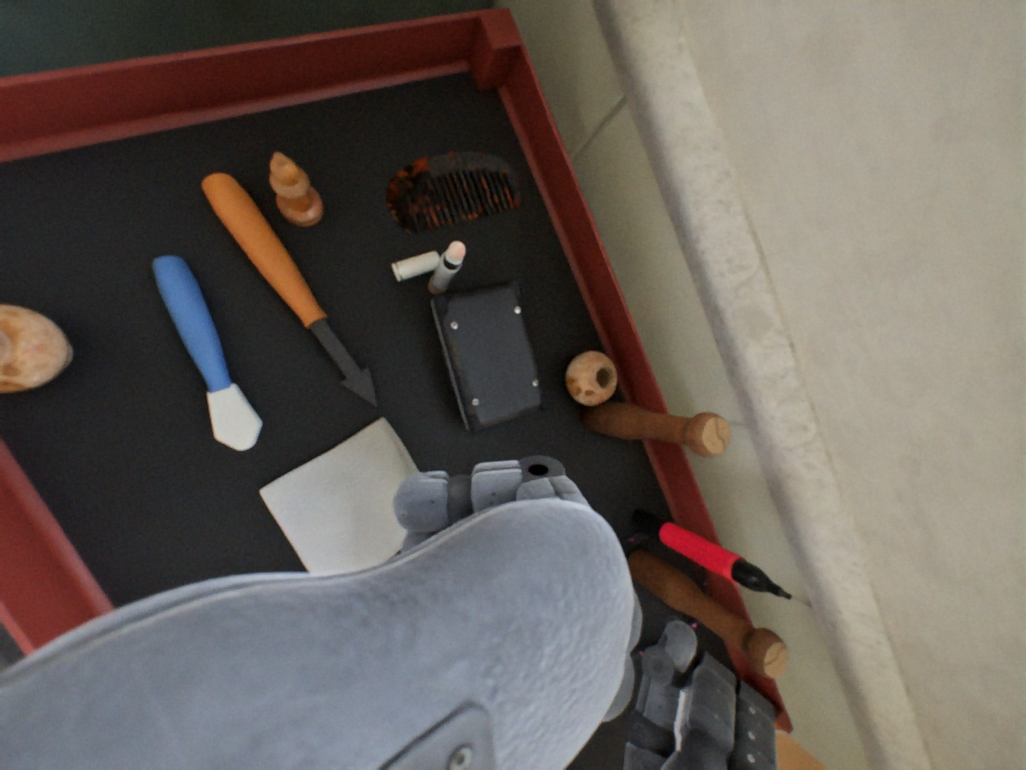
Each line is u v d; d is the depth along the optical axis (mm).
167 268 237
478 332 279
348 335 289
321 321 269
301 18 313
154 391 248
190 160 257
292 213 265
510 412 290
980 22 151
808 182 224
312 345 280
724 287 281
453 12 371
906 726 325
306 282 279
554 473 113
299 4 302
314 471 272
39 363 207
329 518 266
